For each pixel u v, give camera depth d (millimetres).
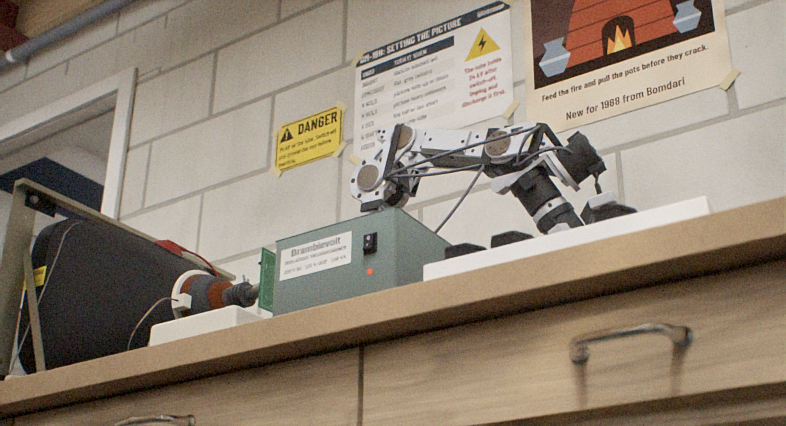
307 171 2100
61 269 1485
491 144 1313
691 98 1633
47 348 1448
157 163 2411
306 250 1032
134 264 1524
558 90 1791
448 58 1973
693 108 1625
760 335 724
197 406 1033
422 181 1906
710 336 745
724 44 1629
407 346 904
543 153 1353
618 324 792
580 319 812
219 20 2462
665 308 773
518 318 847
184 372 1033
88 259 1498
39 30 2905
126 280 1504
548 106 1792
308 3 2286
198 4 2538
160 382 1072
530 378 821
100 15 2693
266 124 2226
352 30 2168
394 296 880
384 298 886
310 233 1038
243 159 2231
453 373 866
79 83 2737
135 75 2584
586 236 828
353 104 2088
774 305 726
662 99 1661
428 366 883
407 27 2073
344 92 2116
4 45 2962
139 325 1497
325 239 1021
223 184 2245
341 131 2078
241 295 1511
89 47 2775
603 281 784
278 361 998
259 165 2194
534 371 821
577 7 1830
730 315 742
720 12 1654
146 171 2428
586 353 795
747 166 1537
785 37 1574
